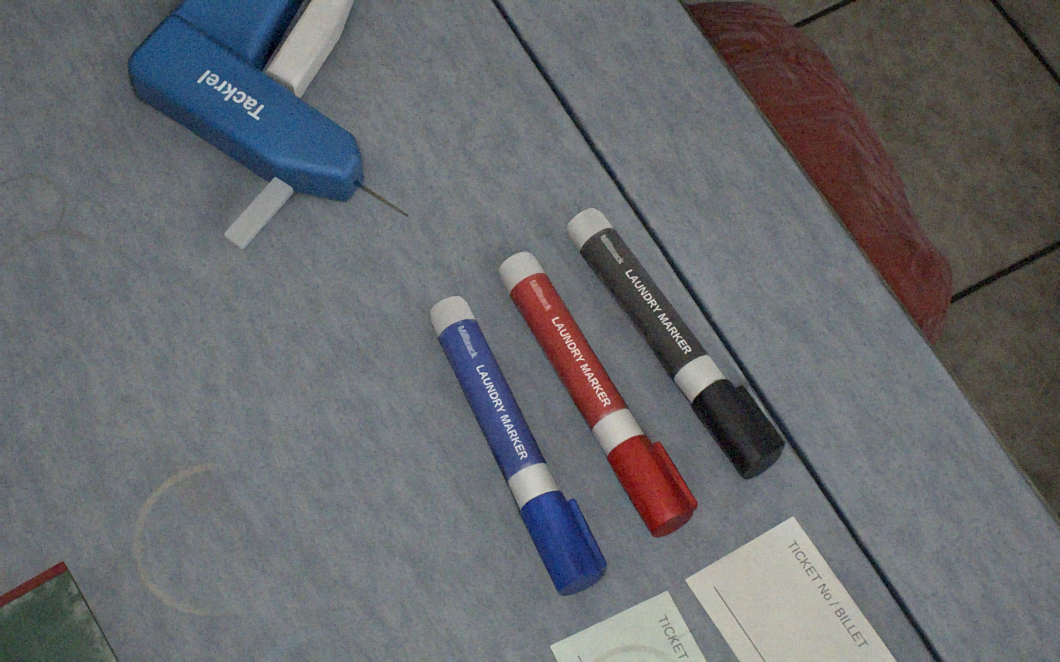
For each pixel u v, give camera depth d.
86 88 0.881
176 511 0.788
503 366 0.813
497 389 0.790
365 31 0.890
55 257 0.842
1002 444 0.794
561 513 0.765
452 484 0.790
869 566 0.771
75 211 0.852
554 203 0.848
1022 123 1.928
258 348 0.820
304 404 0.808
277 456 0.798
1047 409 1.791
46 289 0.835
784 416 0.800
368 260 0.837
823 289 0.825
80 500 0.792
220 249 0.842
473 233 0.842
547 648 0.759
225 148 0.854
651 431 0.798
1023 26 1.980
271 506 0.788
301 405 0.808
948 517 0.778
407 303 0.828
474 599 0.768
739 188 0.848
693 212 0.844
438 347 0.818
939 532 0.776
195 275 0.836
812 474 0.791
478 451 0.797
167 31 0.864
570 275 0.832
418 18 0.893
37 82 0.883
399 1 0.897
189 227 0.847
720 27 1.686
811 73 1.672
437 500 0.787
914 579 0.767
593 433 0.790
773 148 0.857
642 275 0.812
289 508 0.788
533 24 0.890
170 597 0.772
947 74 1.956
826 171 1.604
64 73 0.885
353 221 0.846
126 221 0.849
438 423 0.803
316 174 0.833
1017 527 0.776
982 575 0.767
